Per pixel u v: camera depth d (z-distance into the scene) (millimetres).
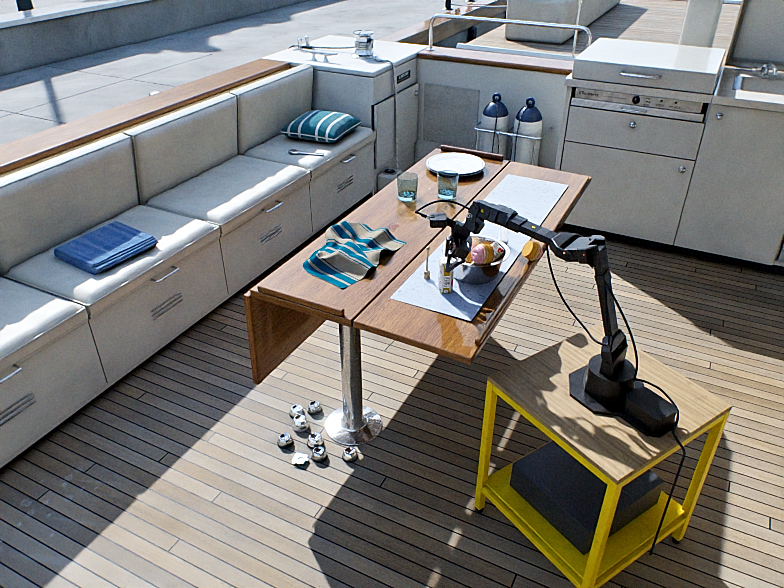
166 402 2606
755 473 2292
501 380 1834
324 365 2805
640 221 3586
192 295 2930
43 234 2675
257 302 2039
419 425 2495
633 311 3157
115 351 2597
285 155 3642
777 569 1972
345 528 2098
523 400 1763
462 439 2433
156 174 3134
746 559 2001
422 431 2468
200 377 2738
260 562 1993
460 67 4277
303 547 2038
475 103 4344
